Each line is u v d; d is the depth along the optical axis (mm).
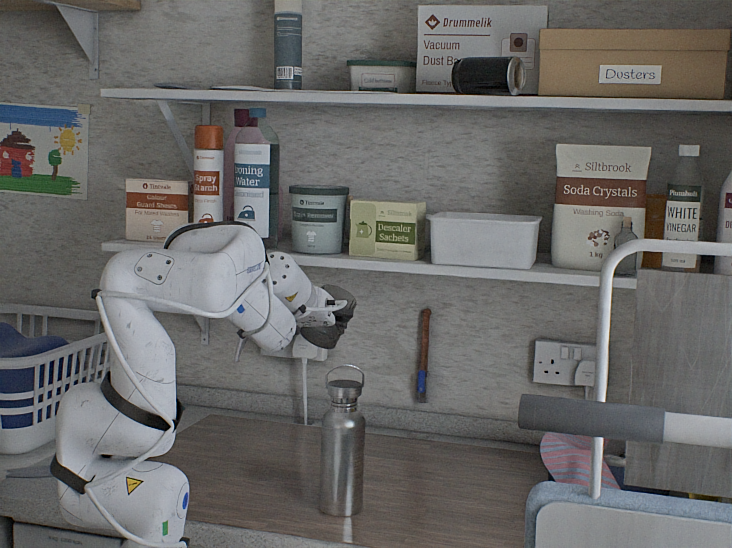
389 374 2177
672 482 869
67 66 2307
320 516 1667
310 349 2164
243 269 1385
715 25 1899
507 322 2087
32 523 1803
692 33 1654
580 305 2039
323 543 1568
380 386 2187
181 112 2239
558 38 1713
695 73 1664
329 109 2139
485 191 2065
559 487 911
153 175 2279
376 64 1986
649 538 882
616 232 1774
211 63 2203
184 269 1325
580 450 1735
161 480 1351
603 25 1957
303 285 1735
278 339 1654
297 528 1614
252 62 2176
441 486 1824
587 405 780
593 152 1806
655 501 884
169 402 1340
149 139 2270
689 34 1656
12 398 1894
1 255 2424
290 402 2239
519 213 2051
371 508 1708
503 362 2101
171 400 1343
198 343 2301
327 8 2112
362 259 1854
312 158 2164
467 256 1803
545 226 2039
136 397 1313
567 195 1796
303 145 2166
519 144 2033
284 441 2057
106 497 1346
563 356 2027
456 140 2069
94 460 1387
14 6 2228
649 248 822
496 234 1784
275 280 1685
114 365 1317
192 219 2025
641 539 884
